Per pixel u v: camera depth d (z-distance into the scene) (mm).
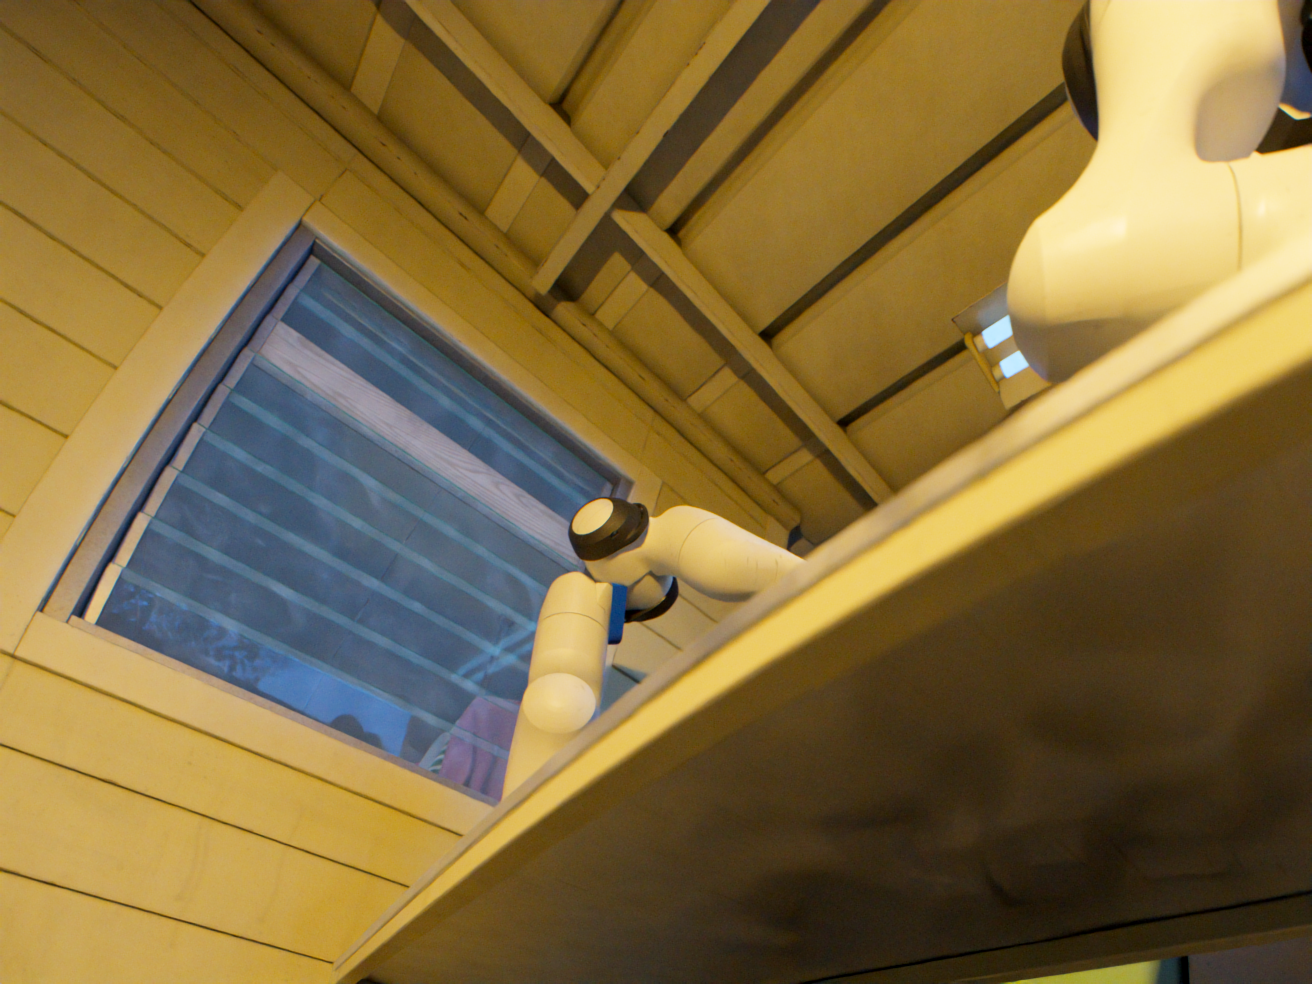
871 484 1717
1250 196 274
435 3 815
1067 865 394
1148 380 135
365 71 925
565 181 1102
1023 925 494
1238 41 268
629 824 402
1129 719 261
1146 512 148
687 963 676
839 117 980
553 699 827
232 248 850
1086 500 149
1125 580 195
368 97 962
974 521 167
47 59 662
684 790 359
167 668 802
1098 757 289
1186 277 302
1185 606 200
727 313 1329
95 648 736
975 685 256
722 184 1131
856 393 1524
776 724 296
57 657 704
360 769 1009
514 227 1184
